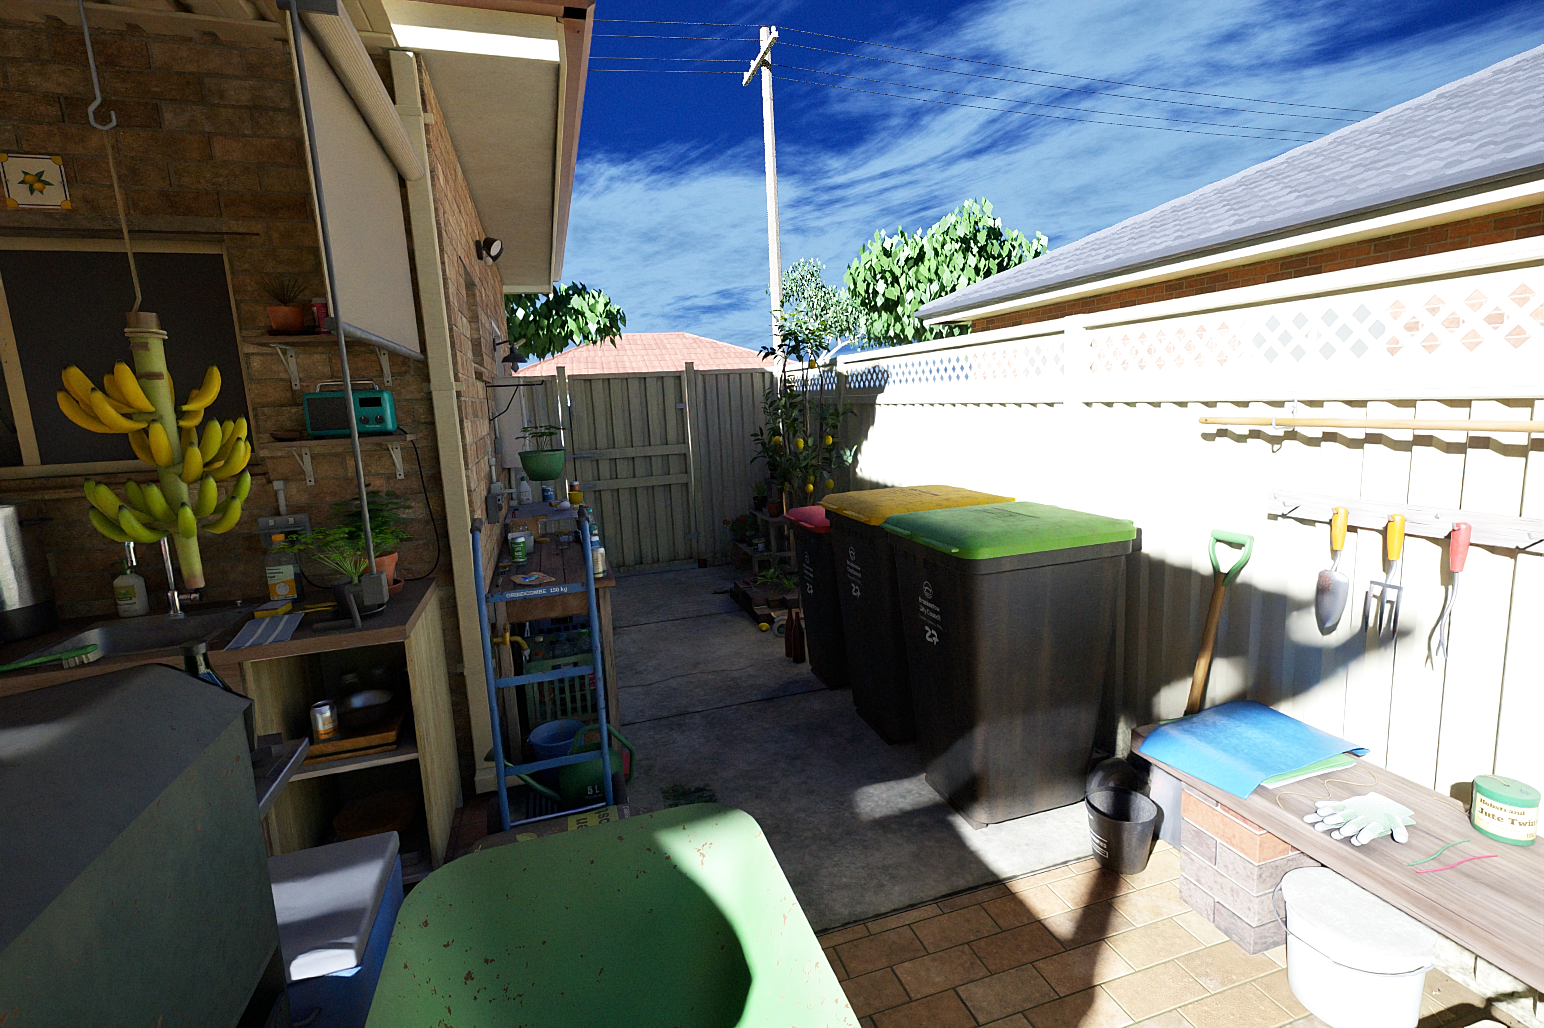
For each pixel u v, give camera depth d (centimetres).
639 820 148.8
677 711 347.5
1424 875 142.8
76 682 106.5
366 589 147.4
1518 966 126.3
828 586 347.2
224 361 245.4
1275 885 185.4
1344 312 190.4
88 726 90.9
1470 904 134.9
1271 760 182.2
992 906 208.4
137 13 207.5
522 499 482.2
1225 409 224.3
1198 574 241.3
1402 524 176.1
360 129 190.0
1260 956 186.9
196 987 94.2
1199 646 244.3
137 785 86.8
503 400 432.5
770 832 248.1
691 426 618.0
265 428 243.2
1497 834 151.9
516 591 224.4
